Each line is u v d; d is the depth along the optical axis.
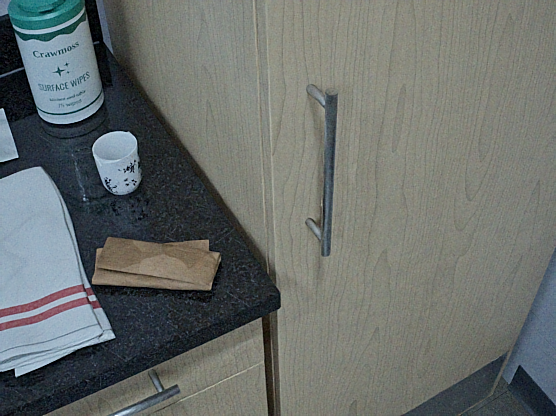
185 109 0.938
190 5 0.763
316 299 0.941
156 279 0.803
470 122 0.860
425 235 0.980
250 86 0.693
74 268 0.819
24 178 0.918
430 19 0.705
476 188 0.971
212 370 0.905
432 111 0.806
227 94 0.764
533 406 1.627
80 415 0.824
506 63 0.820
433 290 1.107
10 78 1.123
